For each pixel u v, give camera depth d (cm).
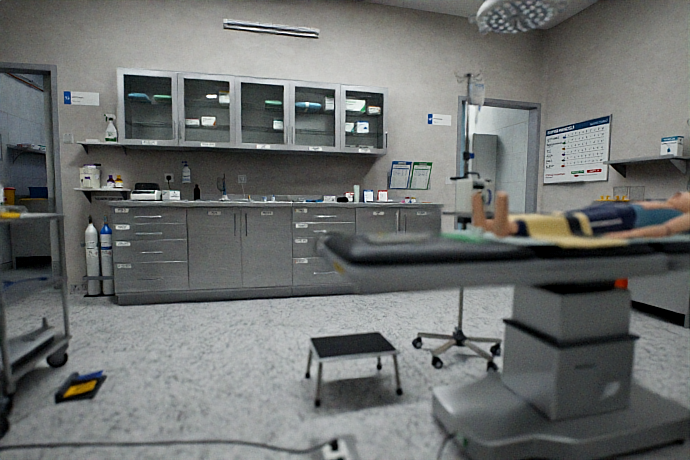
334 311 309.8
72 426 147.1
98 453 131.8
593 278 120.0
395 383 188.6
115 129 342.1
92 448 134.4
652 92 329.3
